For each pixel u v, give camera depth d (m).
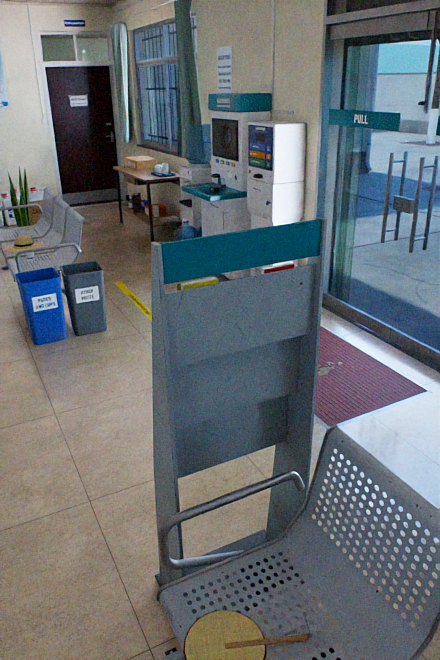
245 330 1.428
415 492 1.299
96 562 2.084
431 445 2.715
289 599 1.445
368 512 2.302
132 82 7.334
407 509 1.291
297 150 4.088
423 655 1.706
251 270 4.766
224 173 4.793
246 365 1.549
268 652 1.303
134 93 7.385
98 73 7.848
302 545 1.581
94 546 2.159
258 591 1.498
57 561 2.090
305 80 3.967
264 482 1.569
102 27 7.492
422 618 1.243
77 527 2.254
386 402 3.082
